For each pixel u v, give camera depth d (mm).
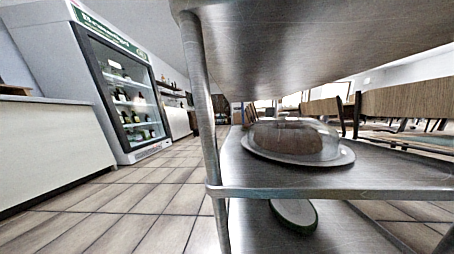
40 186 523
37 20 648
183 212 455
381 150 235
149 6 1125
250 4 84
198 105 107
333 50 157
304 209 284
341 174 159
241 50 145
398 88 378
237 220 290
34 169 511
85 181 713
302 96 3921
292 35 121
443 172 152
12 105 471
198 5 83
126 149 881
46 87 768
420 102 344
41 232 402
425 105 337
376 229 252
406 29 121
